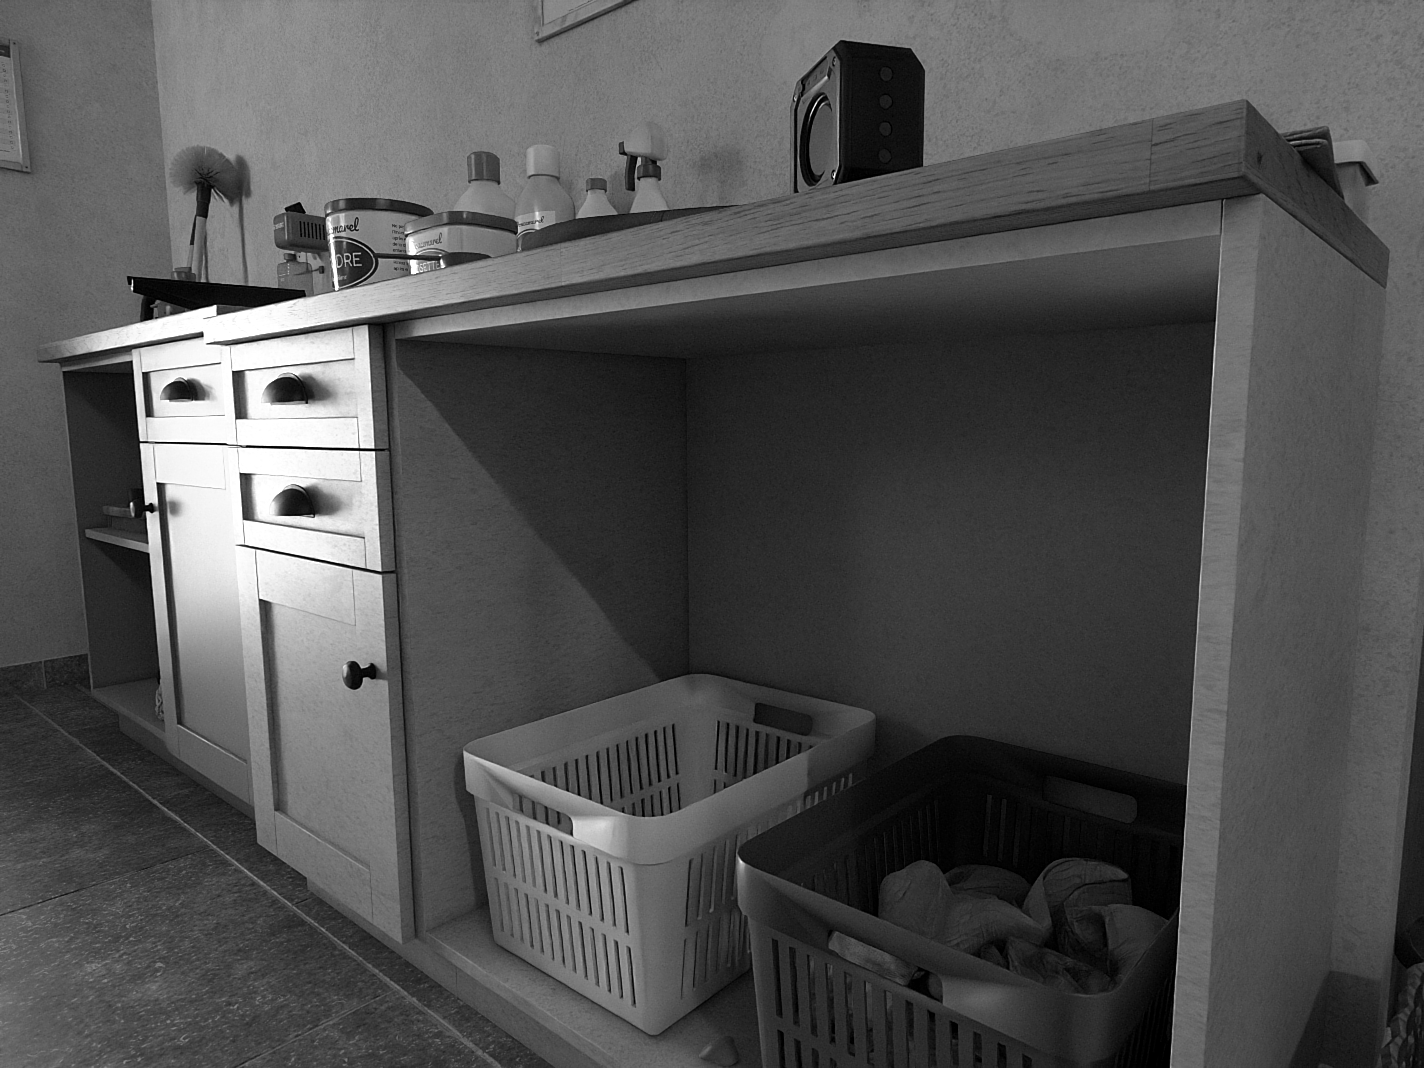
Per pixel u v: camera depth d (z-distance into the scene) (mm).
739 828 963
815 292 678
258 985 1203
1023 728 1071
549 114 1554
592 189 1340
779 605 1295
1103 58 966
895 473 1150
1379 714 864
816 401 1218
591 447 1244
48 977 1224
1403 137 810
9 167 2424
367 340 1021
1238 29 884
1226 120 435
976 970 631
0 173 2419
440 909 1125
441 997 1175
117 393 2141
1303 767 692
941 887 940
